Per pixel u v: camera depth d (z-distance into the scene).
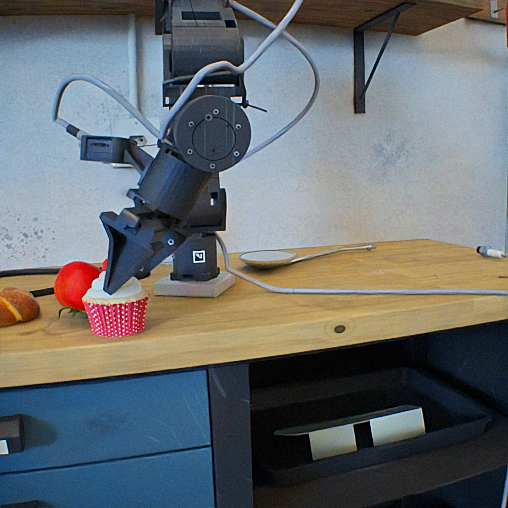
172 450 0.550
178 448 0.544
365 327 0.563
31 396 0.487
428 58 1.083
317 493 0.700
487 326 0.951
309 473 0.723
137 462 0.532
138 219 0.418
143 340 0.491
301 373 1.105
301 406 0.976
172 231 0.540
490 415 0.819
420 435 0.772
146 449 0.533
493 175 1.188
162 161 0.469
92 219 0.929
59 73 0.867
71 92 0.880
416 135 1.105
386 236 1.122
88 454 0.514
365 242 1.108
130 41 0.880
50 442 0.500
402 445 0.766
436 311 0.590
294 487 0.718
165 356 0.499
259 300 0.632
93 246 0.938
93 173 0.916
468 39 1.108
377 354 1.157
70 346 0.472
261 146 0.679
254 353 0.528
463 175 1.160
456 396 0.905
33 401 0.488
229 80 0.459
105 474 0.523
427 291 0.632
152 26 0.902
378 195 1.099
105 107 0.902
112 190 0.931
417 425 0.838
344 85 1.034
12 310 0.535
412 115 1.094
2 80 0.839
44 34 0.847
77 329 0.526
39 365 0.463
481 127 1.156
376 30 1.024
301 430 0.823
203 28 0.432
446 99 1.114
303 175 1.040
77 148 0.900
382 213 1.110
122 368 0.488
